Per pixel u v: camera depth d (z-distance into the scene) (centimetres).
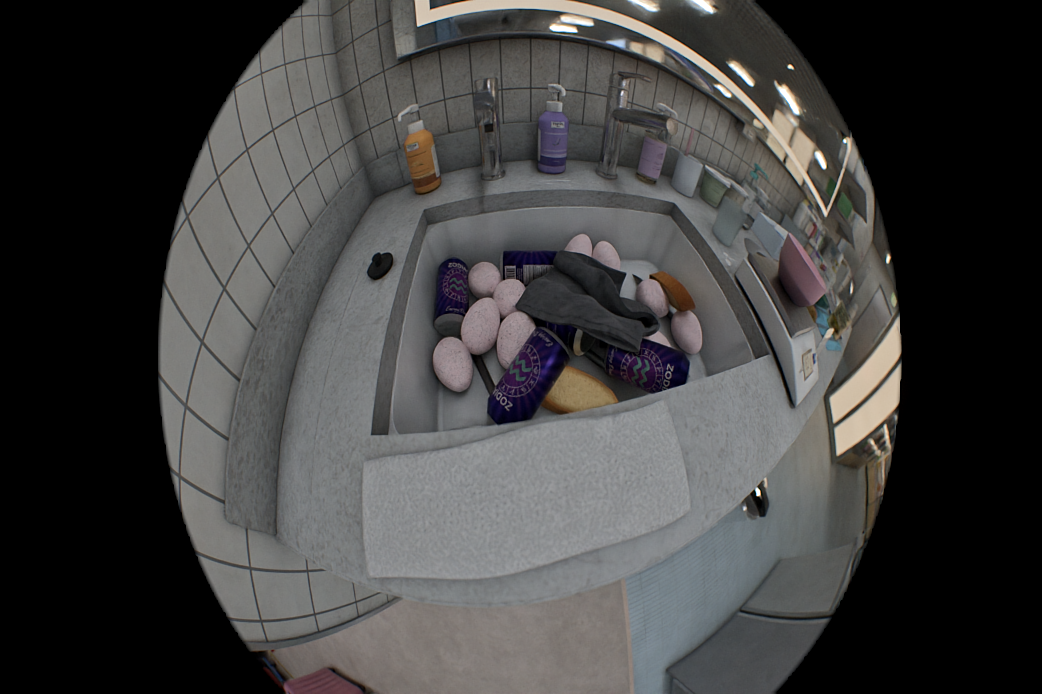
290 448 14.2
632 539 12.8
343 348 20.1
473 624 63.5
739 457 14.4
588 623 63.6
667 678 36.6
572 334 29.5
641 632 57.1
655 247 44.2
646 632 56.5
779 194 38.3
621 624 61.3
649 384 26.1
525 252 38.9
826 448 69.8
